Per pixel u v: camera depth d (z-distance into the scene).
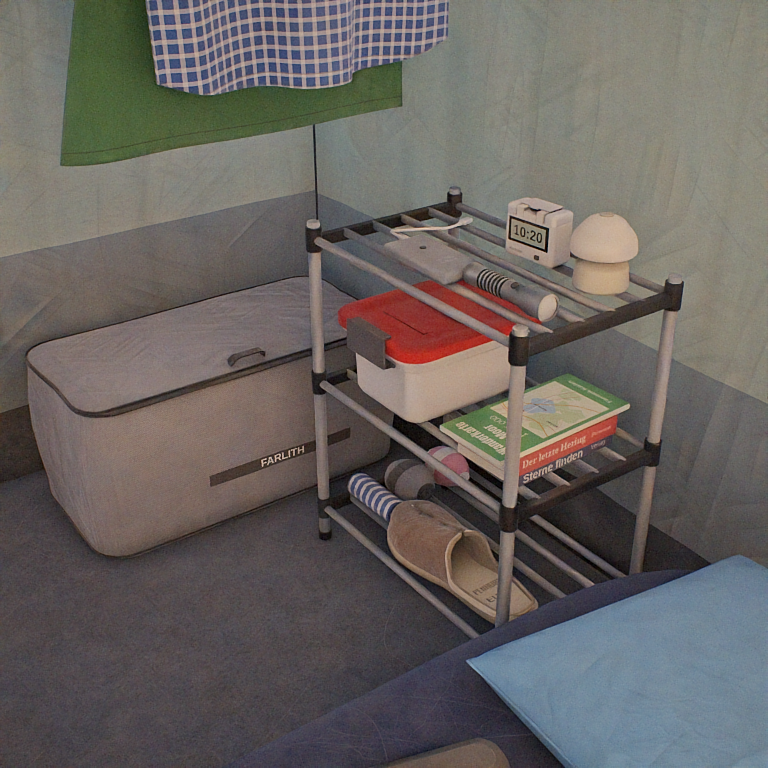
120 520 1.659
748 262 1.292
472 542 1.562
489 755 1.055
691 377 1.413
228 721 1.410
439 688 1.184
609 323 1.267
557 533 1.658
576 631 1.133
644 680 1.052
